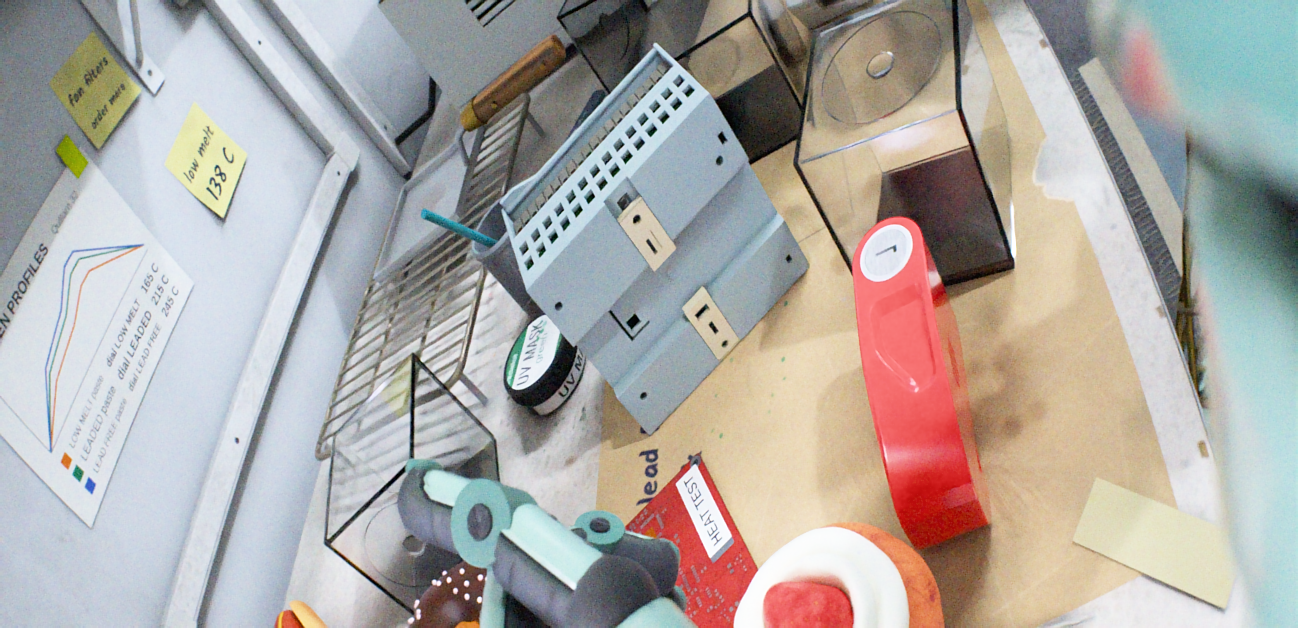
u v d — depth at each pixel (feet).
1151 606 0.708
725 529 1.162
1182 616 0.675
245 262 2.198
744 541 1.134
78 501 1.496
